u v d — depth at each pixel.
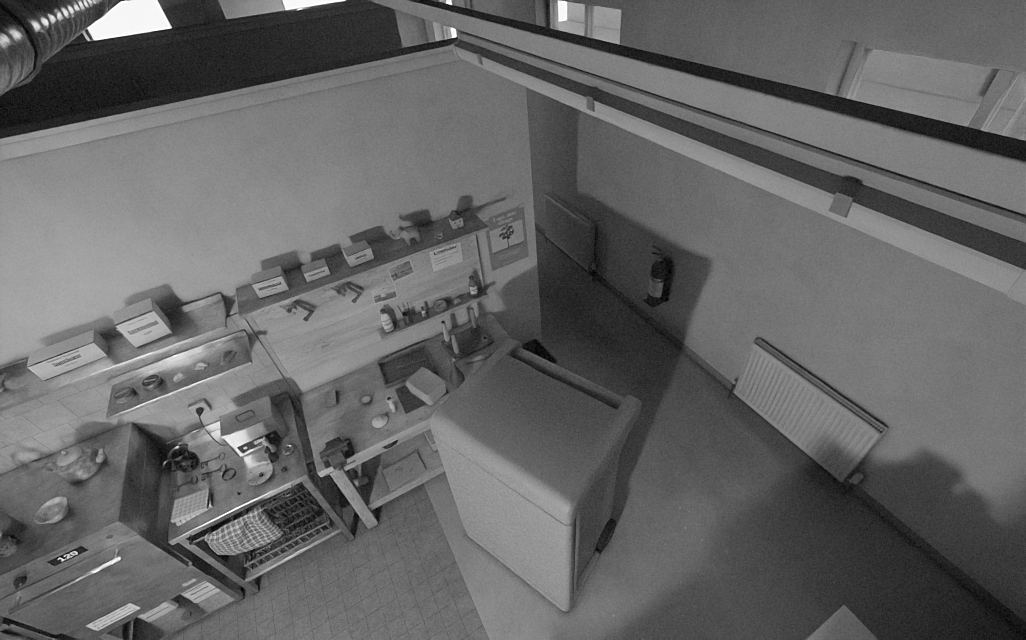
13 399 1.911
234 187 2.093
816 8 2.150
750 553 2.808
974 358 2.127
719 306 3.471
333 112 2.124
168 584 2.432
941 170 0.509
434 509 3.177
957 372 2.212
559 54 1.042
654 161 3.492
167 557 2.297
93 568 2.109
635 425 3.553
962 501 2.426
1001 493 2.245
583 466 1.940
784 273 2.856
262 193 2.165
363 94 2.145
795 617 2.546
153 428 2.544
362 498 2.916
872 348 2.540
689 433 3.463
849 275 2.498
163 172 1.930
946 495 2.489
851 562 2.727
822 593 2.621
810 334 2.858
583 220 4.583
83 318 2.083
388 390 2.889
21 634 2.143
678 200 3.425
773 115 0.655
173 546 2.352
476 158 2.622
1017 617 2.403
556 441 2.042
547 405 2.196
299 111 2.054
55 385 1.953
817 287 2.693
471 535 2.951
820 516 2.938
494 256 3.095
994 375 2.083
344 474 2.671
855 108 0.585
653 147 3.444
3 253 1.817
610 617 2.616
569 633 2.574
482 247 3.004
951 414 2.309
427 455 3.225
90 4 1.403
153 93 3.501
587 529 2.288
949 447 2.379
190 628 2.745
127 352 2.076
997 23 1.662
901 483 2.698
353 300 2.654
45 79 3.180
